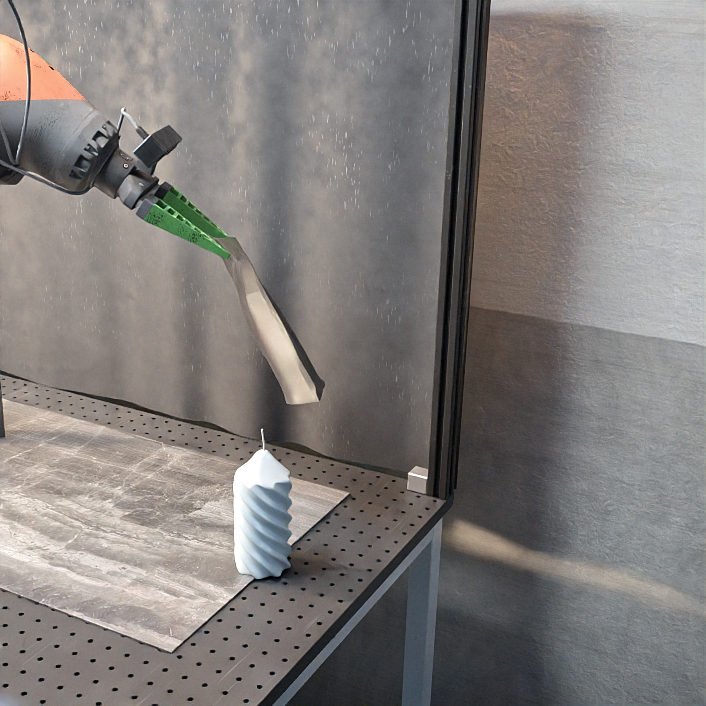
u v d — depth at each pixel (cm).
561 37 136.4
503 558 165.3
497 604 168.5
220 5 143.2
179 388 167.3
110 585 123.4
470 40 124.0
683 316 140.7
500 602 168.1
